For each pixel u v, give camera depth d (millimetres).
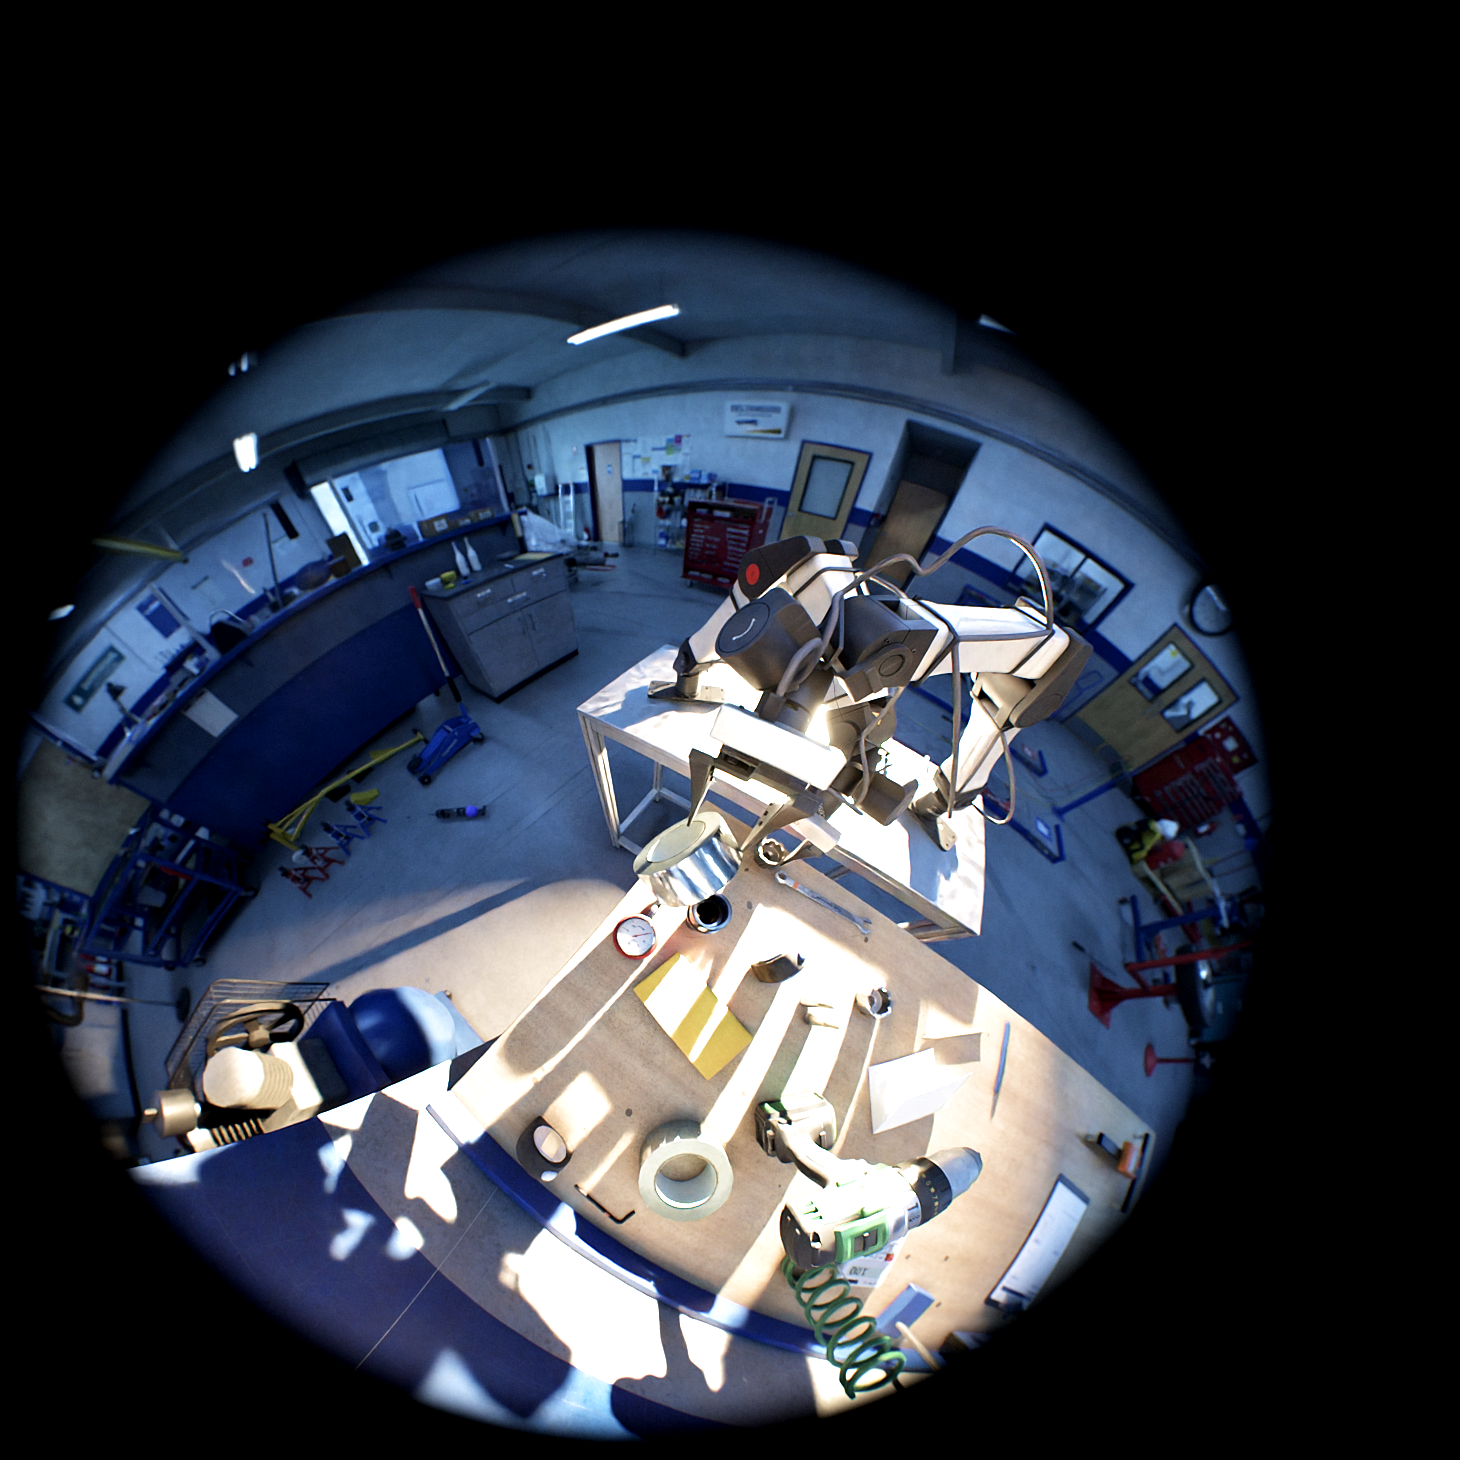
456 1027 959
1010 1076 252
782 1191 235
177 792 805
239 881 1354
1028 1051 263
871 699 258
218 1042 282
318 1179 98
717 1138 273
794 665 143
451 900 1333
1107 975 832
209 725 854
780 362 1243
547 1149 243
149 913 757
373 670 1591
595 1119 298
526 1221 190
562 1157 245
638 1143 282
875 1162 236
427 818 1578
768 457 2417
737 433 2267
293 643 1064
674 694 641
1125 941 895
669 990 369
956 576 2212
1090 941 979
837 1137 265
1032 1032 278
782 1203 225
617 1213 231
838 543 215
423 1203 145
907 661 160
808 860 1404
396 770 1789
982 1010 319
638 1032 355
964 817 479
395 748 1796
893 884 437
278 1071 310
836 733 297
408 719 2074
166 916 771
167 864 717
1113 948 904
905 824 474
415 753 1861
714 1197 212
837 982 373
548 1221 197
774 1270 169
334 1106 396
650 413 2472
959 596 2351
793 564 232
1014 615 131
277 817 1481
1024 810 1450
